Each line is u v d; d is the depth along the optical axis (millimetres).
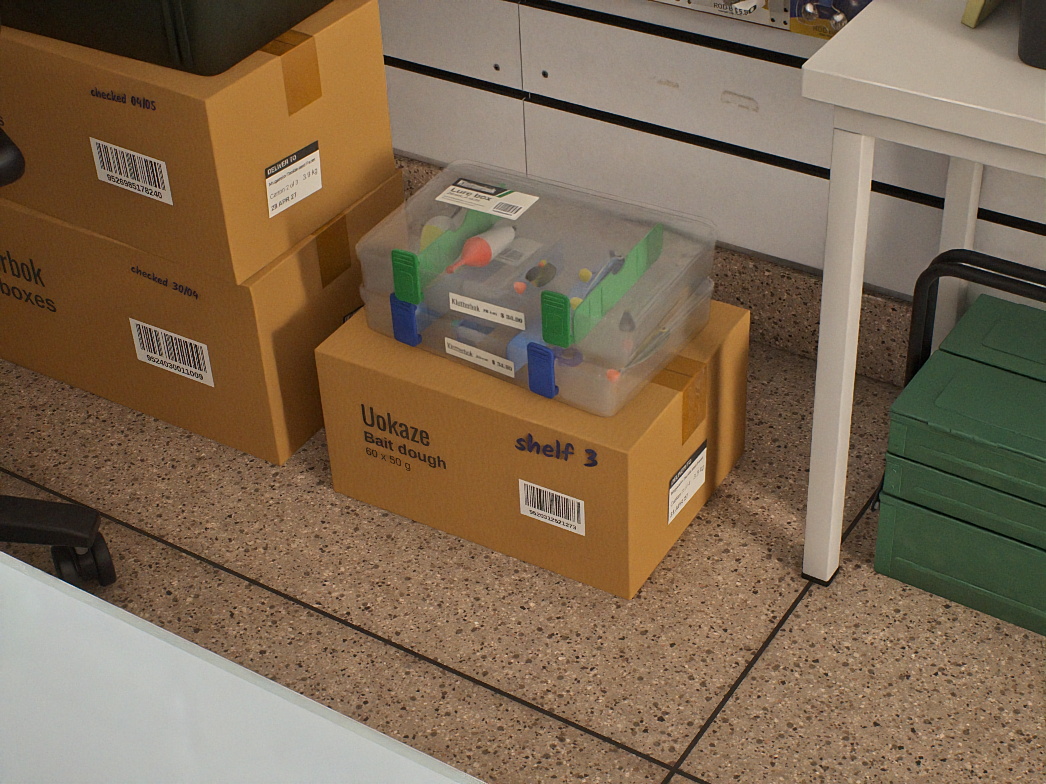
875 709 1453
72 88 1607
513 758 1429
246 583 1612
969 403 1472
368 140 1717
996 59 1270
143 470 1752
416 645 1538
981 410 1464
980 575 1516
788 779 1398
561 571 1597
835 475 1497
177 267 1660
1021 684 1468
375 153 1734
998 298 1596
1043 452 1418
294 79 1594
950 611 1541
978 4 1297
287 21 1600
